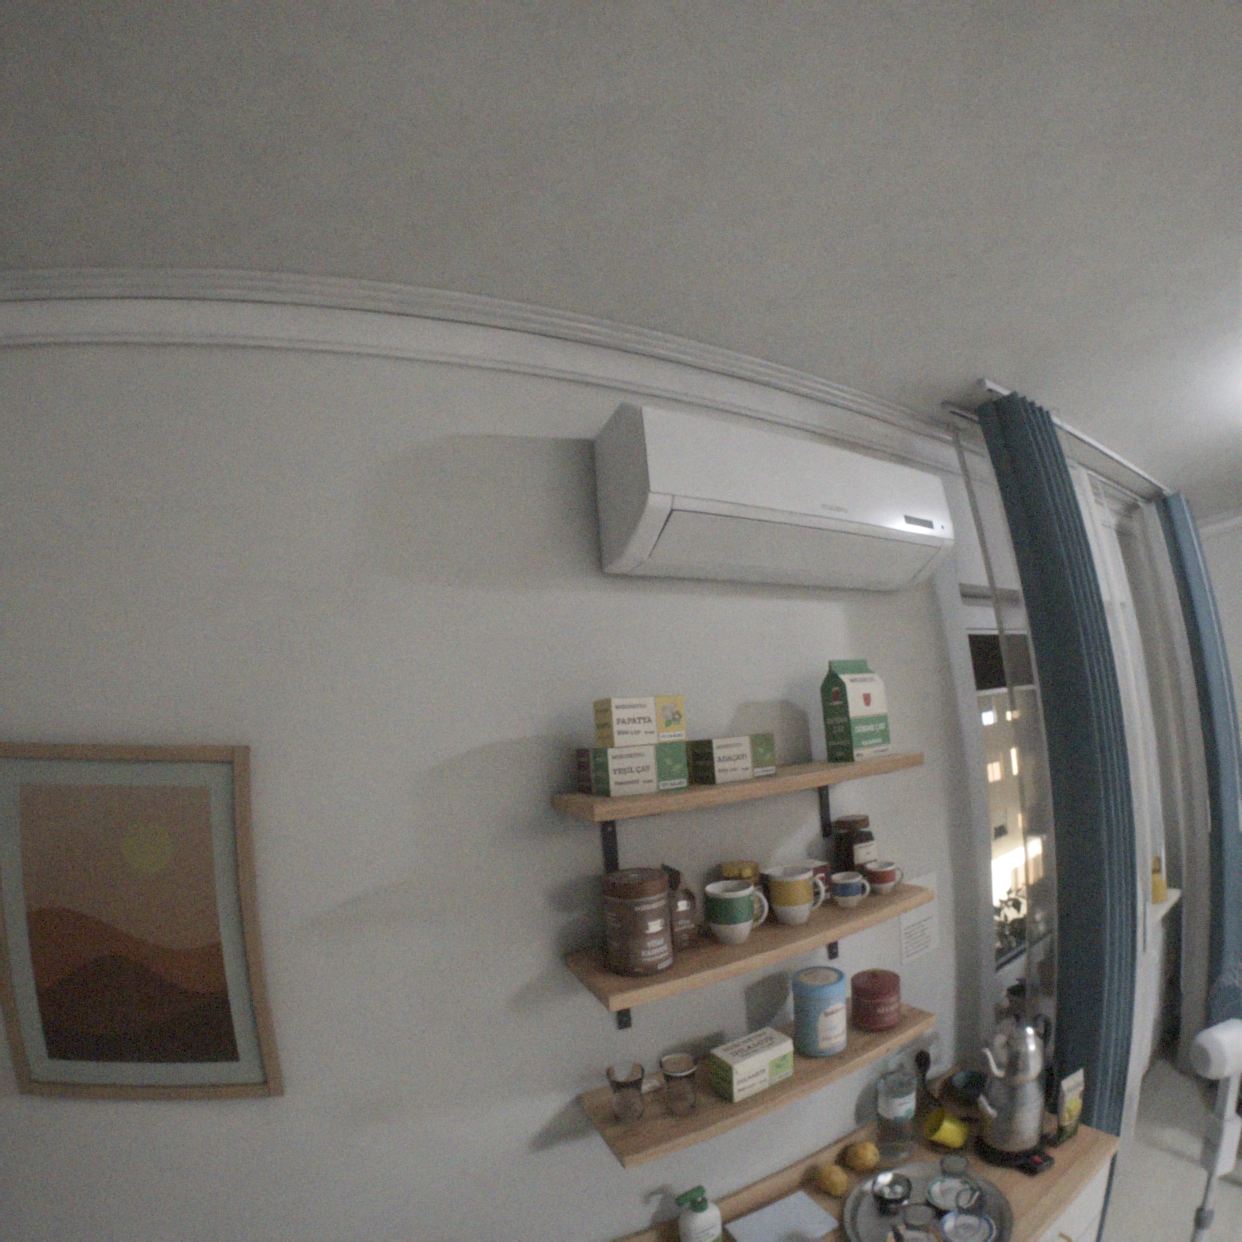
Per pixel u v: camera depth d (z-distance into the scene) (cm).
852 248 87.2
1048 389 128.9
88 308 71.6
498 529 99.8
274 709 78.8
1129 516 223.3
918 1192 81.1
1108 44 41.2
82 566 69.6
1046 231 77.1
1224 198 58.8
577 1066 83.9
